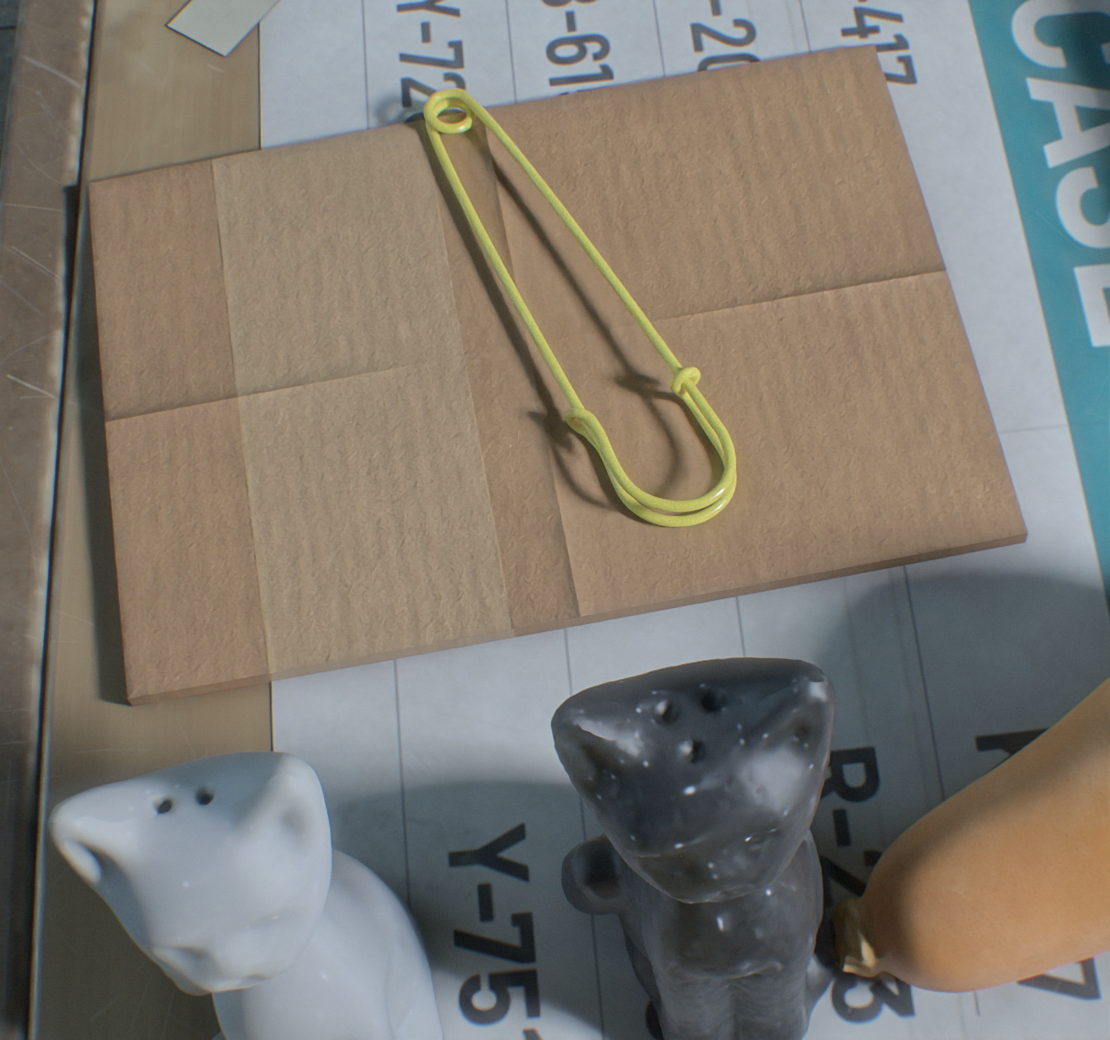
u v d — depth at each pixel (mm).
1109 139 461
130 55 490
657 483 424
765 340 438
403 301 448
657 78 476
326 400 438
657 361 437
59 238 468
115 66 489
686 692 295
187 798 293
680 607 416
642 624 415
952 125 466
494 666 413
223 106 481
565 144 464
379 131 469
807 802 294
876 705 404
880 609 413
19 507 437
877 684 406
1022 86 469
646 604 412
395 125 470
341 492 428
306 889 295
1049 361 437
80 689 417
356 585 418
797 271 445
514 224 455
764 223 451
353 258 454
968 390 430
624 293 437
